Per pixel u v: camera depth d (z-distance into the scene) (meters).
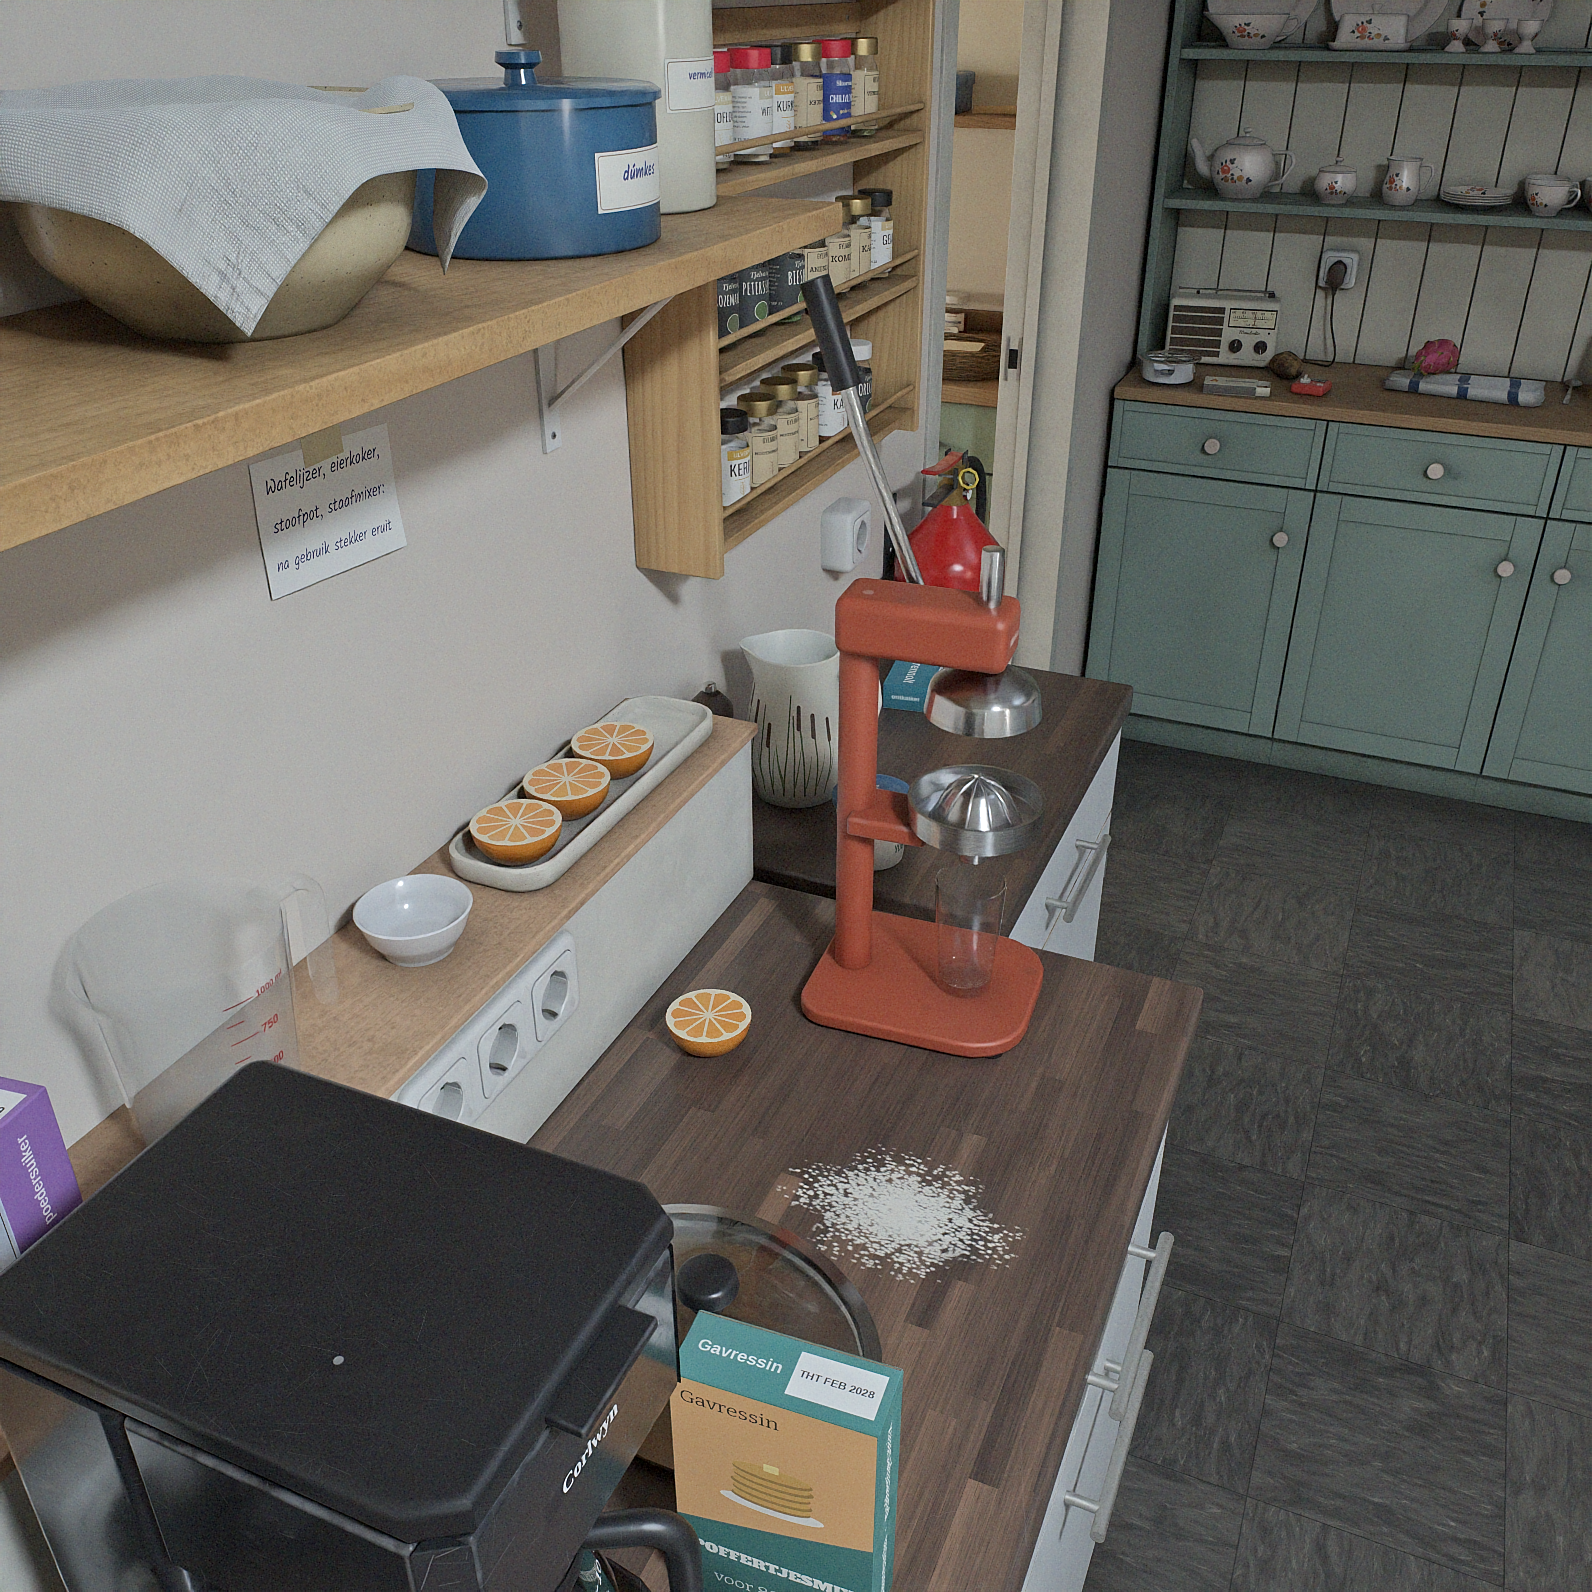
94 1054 0.911
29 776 0.826
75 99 0.720
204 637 0.928
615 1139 1.167
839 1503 0.754
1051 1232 1.080
